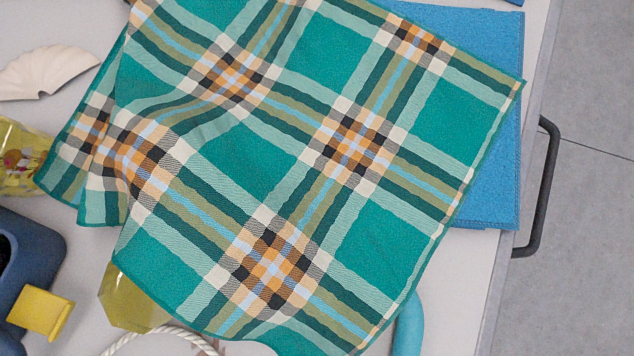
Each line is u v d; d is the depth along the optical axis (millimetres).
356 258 285
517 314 959
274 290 253
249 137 309
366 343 282
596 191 1015
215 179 264
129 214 265
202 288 257
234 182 270
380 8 336
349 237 292
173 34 332
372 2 338
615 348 940
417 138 315
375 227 298
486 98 322
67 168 322
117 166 263
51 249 292
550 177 332
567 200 1012
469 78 325
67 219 319
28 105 339
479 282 305
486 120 318
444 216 299
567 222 1001
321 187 305
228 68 334
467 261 308
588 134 1045
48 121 336
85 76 344
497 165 311
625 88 1069
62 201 315
